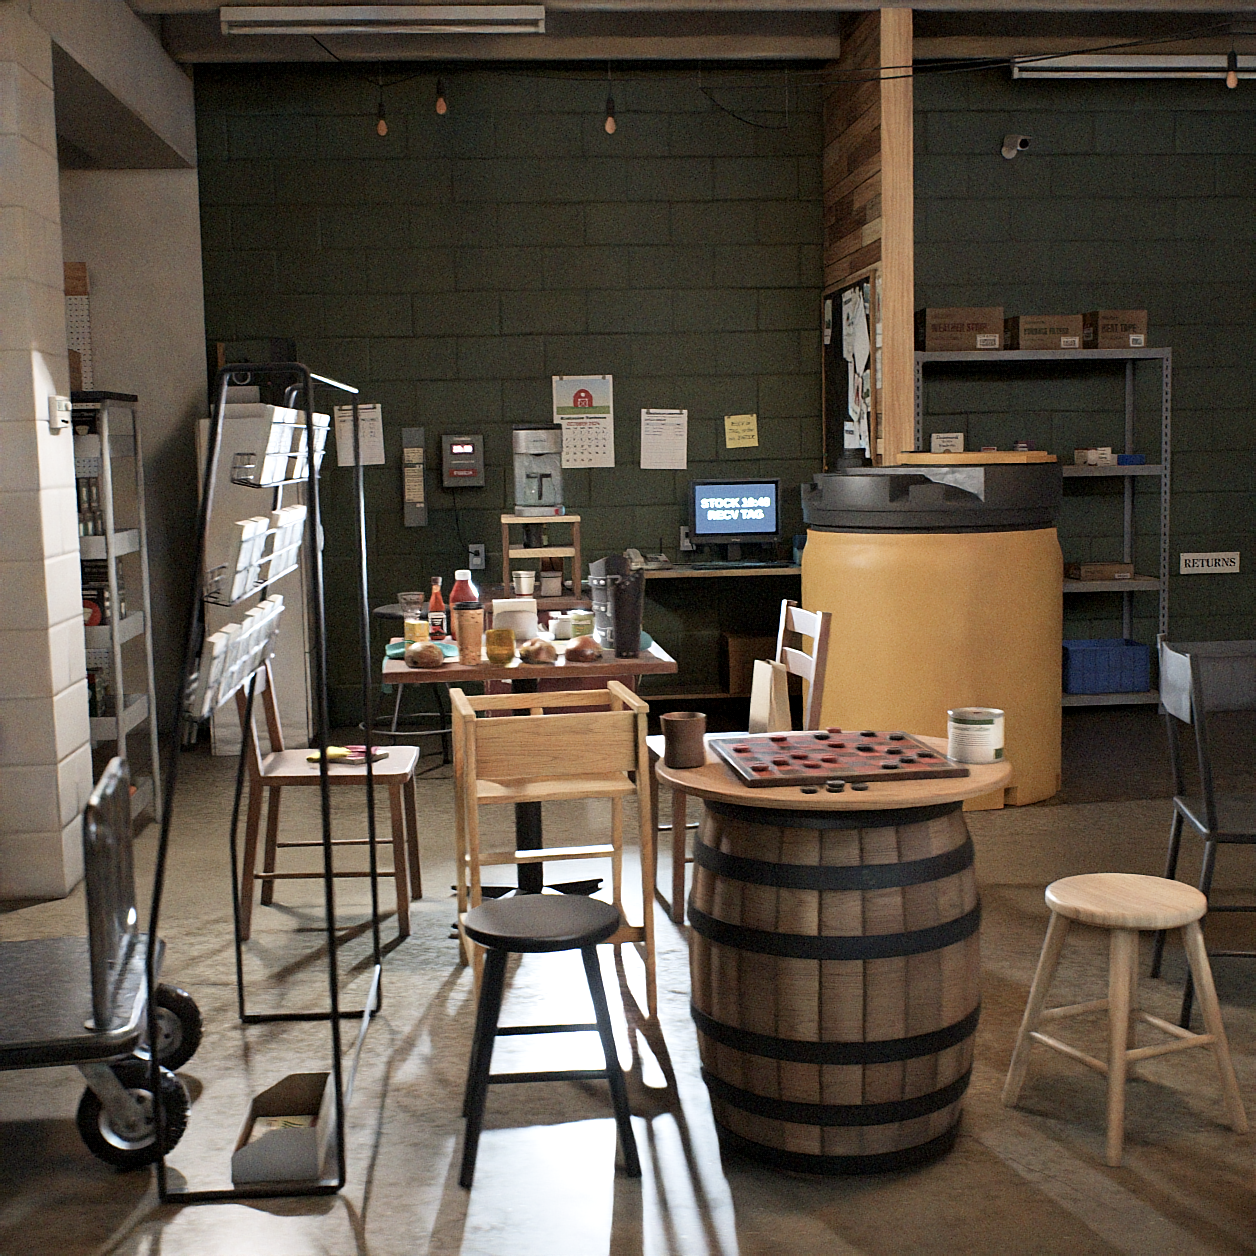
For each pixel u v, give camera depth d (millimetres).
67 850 4934
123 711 5335
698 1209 2828
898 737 3184
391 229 7567
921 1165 2975
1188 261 7877
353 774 4398
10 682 4813
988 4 6442
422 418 7673
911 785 2843
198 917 4668
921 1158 2957
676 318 7714
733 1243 2705
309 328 7587
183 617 7686
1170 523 8013
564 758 3786
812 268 7738
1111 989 2994
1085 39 7292
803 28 7186
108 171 7438
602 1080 3413
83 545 5257
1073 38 7287
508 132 7560
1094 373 7901
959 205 7761
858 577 5809
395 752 4701
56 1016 3015
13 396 4724
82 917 4690
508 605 4823
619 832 4182
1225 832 3568
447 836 5578
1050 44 7285
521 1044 3629
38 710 4829
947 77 7690
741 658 7603
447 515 7731
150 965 2844
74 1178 2996
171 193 7471
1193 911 3003
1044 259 7822
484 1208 2849
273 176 7502
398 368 7638
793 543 7668
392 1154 3075
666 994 3937
